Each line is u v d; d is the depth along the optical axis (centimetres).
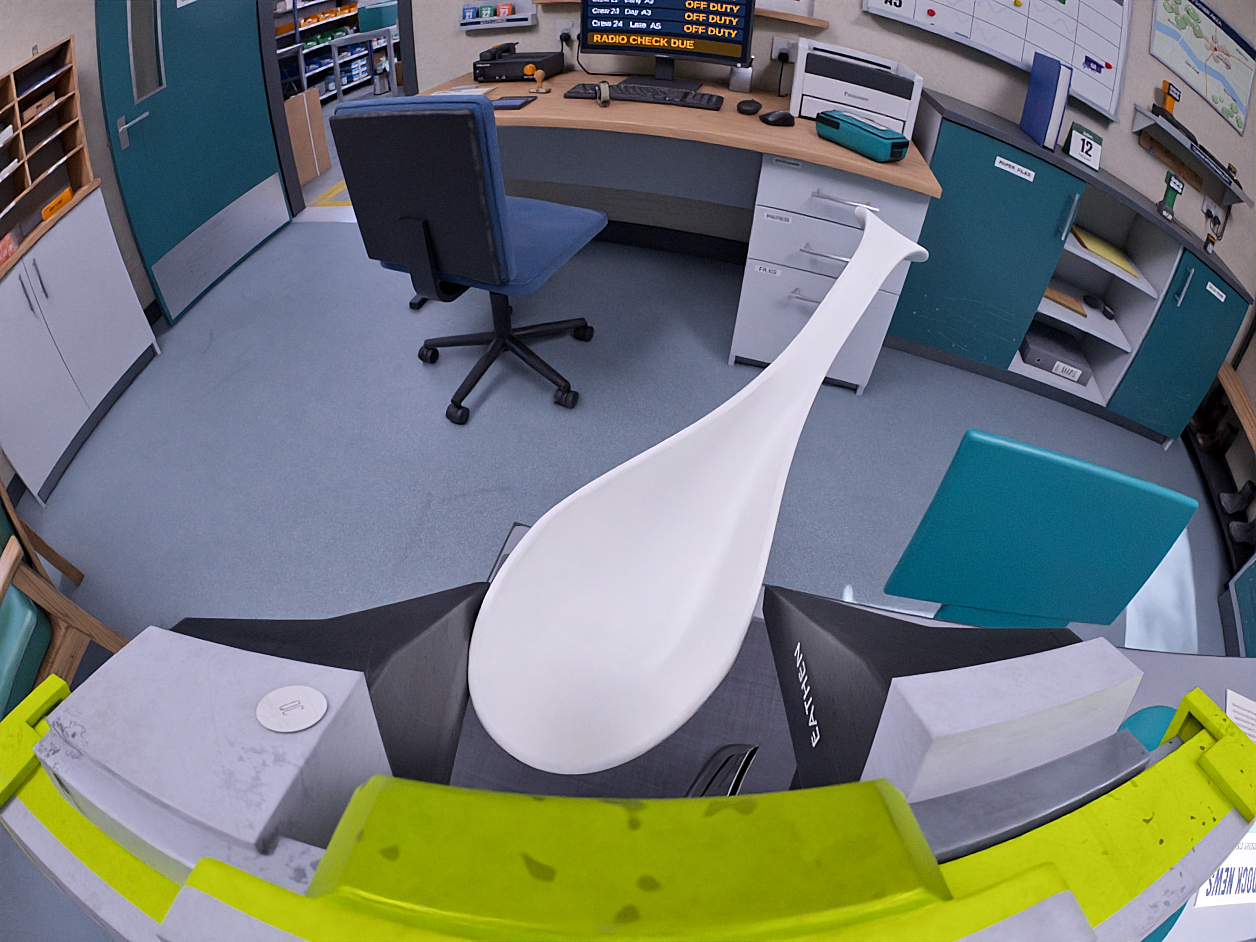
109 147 118.0
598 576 12.3
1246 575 93.7
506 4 151.3
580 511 11.8
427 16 160.1
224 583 116.8
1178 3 48.1
